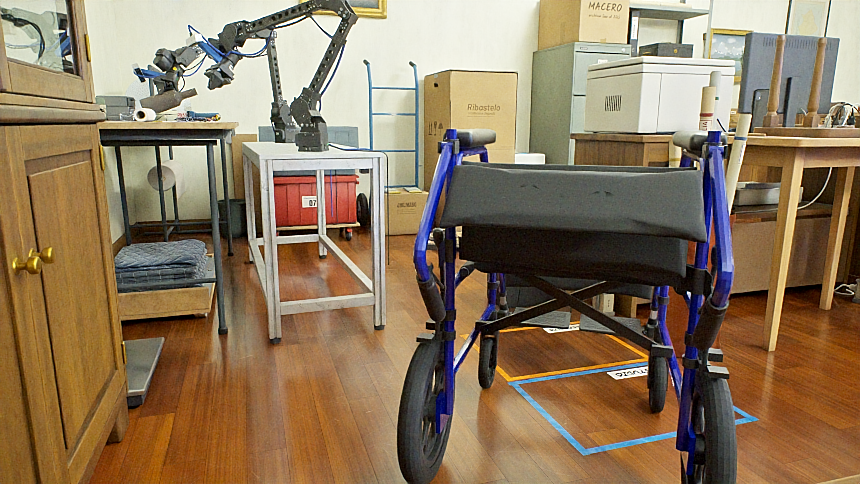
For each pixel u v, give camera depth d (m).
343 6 1.921
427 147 4.308
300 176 3.546
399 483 1.219
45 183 0.944
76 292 1.072
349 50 4.113
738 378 1.728
